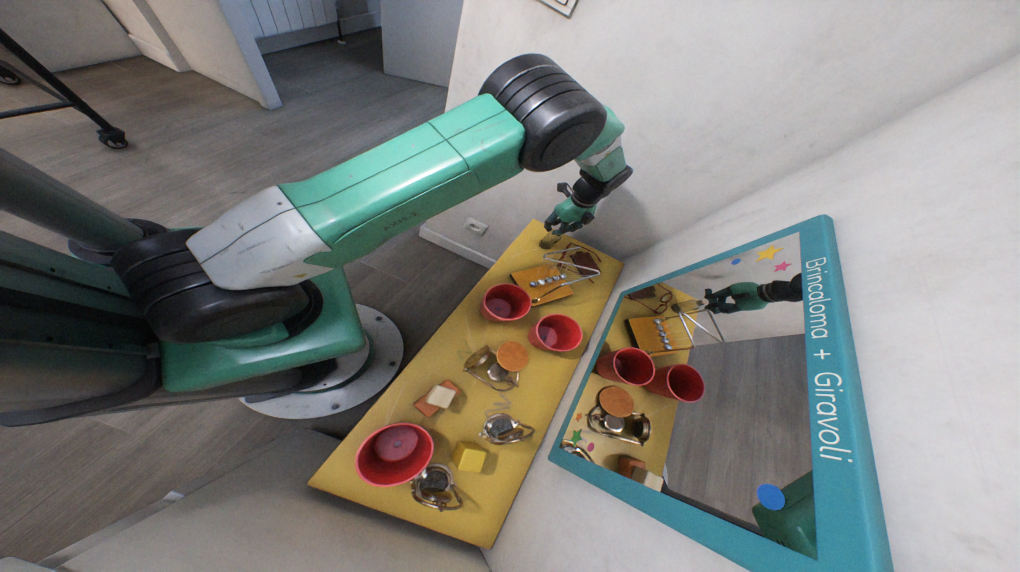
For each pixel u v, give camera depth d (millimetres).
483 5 514
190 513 339
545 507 484
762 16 410
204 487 395
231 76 1348
